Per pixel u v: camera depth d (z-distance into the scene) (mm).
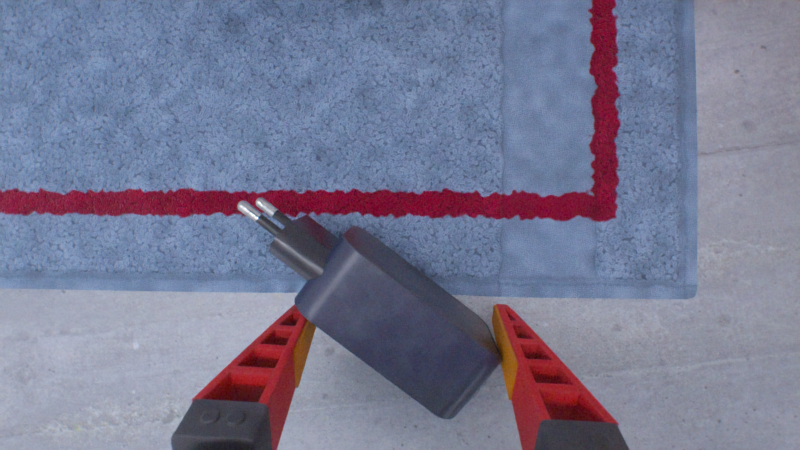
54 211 207
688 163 194
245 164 203
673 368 196
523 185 197
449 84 200
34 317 210
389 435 201
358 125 201
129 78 207
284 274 201
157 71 206
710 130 198
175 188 204
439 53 200
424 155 200
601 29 197
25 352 210
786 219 196
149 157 205
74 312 209
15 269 207
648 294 194
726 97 198
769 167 197
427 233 199
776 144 197
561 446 112
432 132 200
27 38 210
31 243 207
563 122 197
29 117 208
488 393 200
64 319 210
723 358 196
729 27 199
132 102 206
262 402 122
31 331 210
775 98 197
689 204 194
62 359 209
